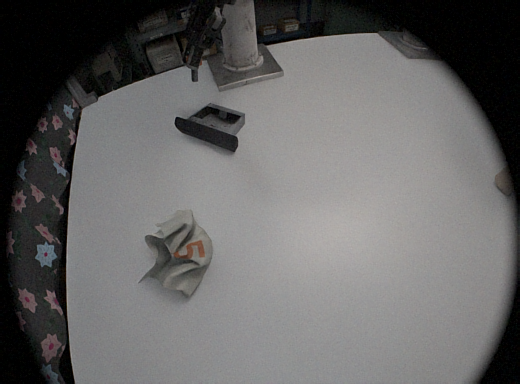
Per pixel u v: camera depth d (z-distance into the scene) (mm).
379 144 498
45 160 439
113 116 597
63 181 501
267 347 359
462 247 398
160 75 657
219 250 425
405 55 644
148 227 452
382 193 450
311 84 590
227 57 585
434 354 335
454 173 461
